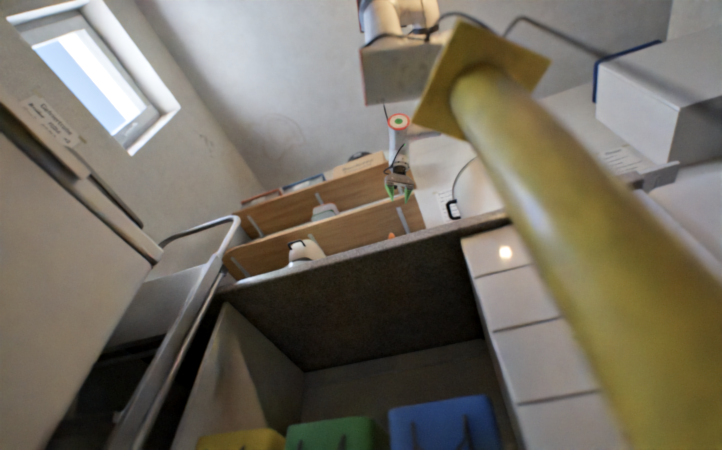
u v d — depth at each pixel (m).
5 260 0.594
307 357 1.333
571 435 0.516
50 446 0.985
